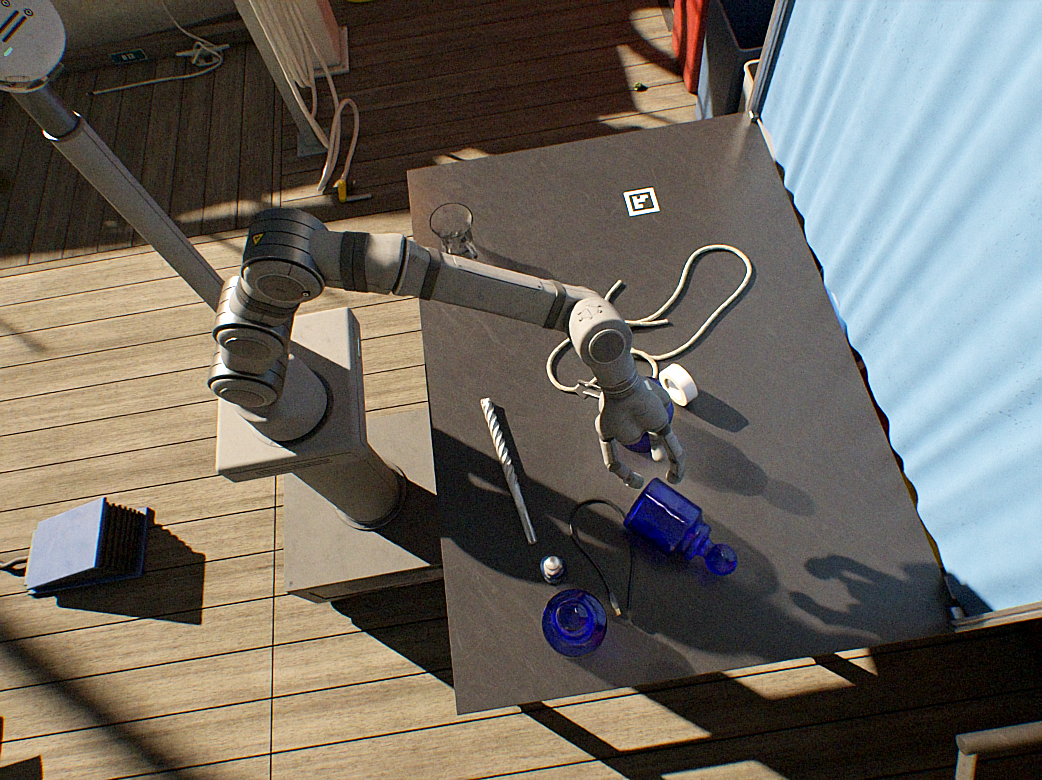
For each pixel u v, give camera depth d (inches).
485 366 57.05
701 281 58.92
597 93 113.20
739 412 53.48
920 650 73.64
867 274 50.89
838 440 51.86
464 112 113.79
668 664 46.12
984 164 36.72
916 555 47.84
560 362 56.65
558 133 110.07
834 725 71.27
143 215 40.78
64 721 77.59
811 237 58.88
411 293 35.08
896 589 46.99
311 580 70.35
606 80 114.32
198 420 92.85
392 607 80.09
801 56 55.85
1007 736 38.62
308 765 73.65
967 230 39.47
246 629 80.36
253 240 32.72
